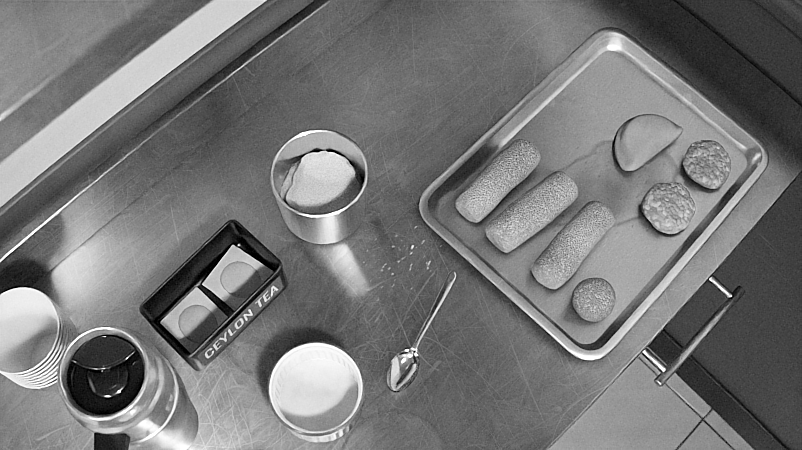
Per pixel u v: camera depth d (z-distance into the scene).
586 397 0.849
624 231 0.916
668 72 0.974
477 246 0.909
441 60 1.000
